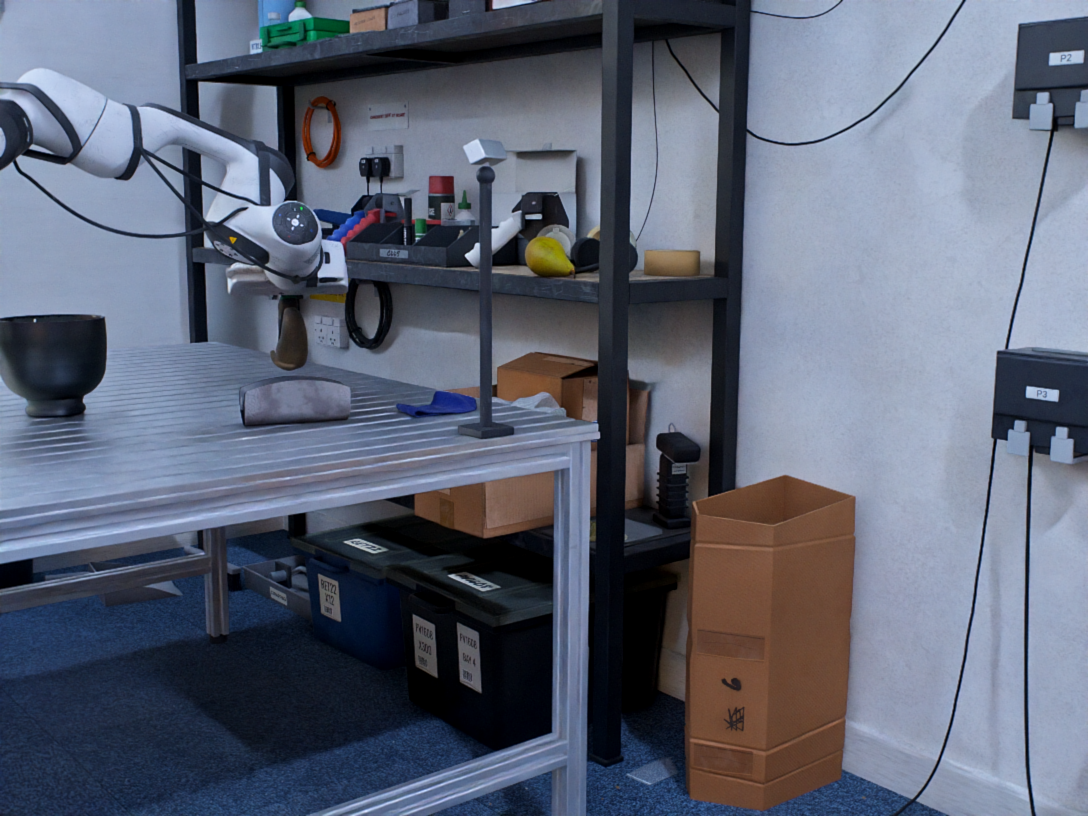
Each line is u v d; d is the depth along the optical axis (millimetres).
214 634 3021
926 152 2139
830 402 2348
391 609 2836
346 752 2449
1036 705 2082
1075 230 1951
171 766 2384
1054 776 2070
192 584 3495
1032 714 2089
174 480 1531
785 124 2365
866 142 2230
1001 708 2133
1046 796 2084
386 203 3045
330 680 2811
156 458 1665
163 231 3714
